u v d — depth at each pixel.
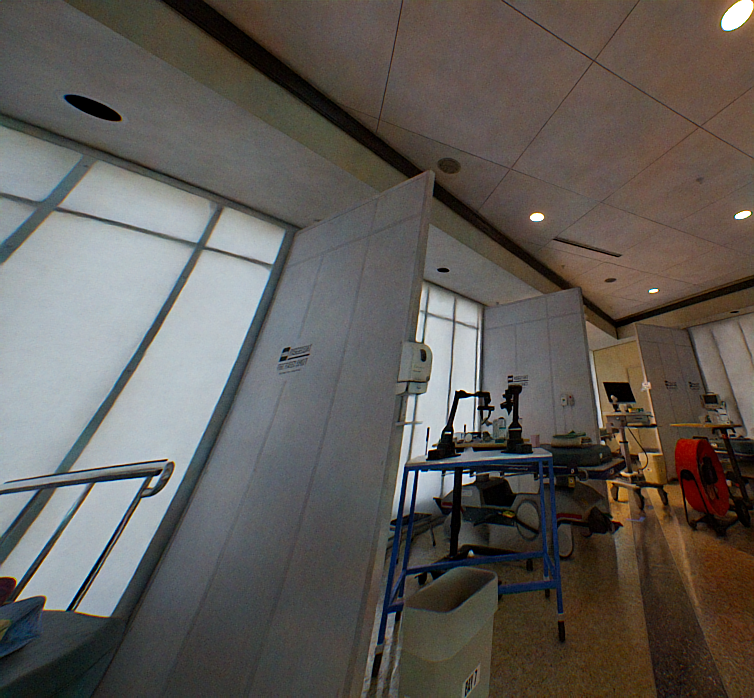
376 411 1.803
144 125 2.185
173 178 2.609
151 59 1.825
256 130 2.203
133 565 2.128
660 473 5.554
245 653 1.633
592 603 2.202
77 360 2.099
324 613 1.508
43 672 0.695
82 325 2.137
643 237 4.849
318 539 1.670
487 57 2.349
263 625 1.641
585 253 5.263
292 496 1.868
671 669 1.724
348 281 2.444
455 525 2.803
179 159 2.434
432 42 2.251
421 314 4.372
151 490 1.103
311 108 2.443
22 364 1.985
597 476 2.805
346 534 1.600
